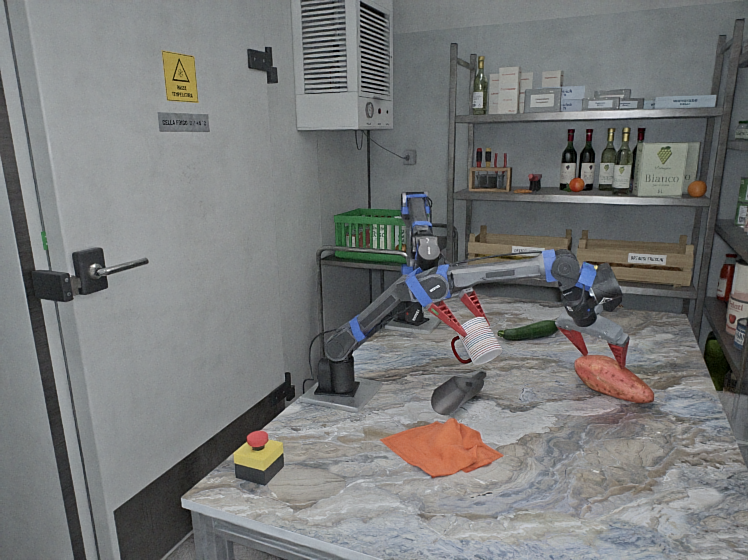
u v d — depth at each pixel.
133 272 1.671
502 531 0.892
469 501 0.967
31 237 1.451
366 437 1.178
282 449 1.065
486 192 2.797
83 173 1.483
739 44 2.203
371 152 3.423
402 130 3.310
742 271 2.212
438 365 1.541
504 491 0.992
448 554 0.845
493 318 1.927
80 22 1.436
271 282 2.373
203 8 1.848
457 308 2.045
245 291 2.205
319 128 2.554
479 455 1.083
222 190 2.020
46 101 1.370
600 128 2.880
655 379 1.430
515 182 3.118
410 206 1.699
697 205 2.398
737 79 2.598
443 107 3.180
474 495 0.983
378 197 3.477
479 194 2.767
